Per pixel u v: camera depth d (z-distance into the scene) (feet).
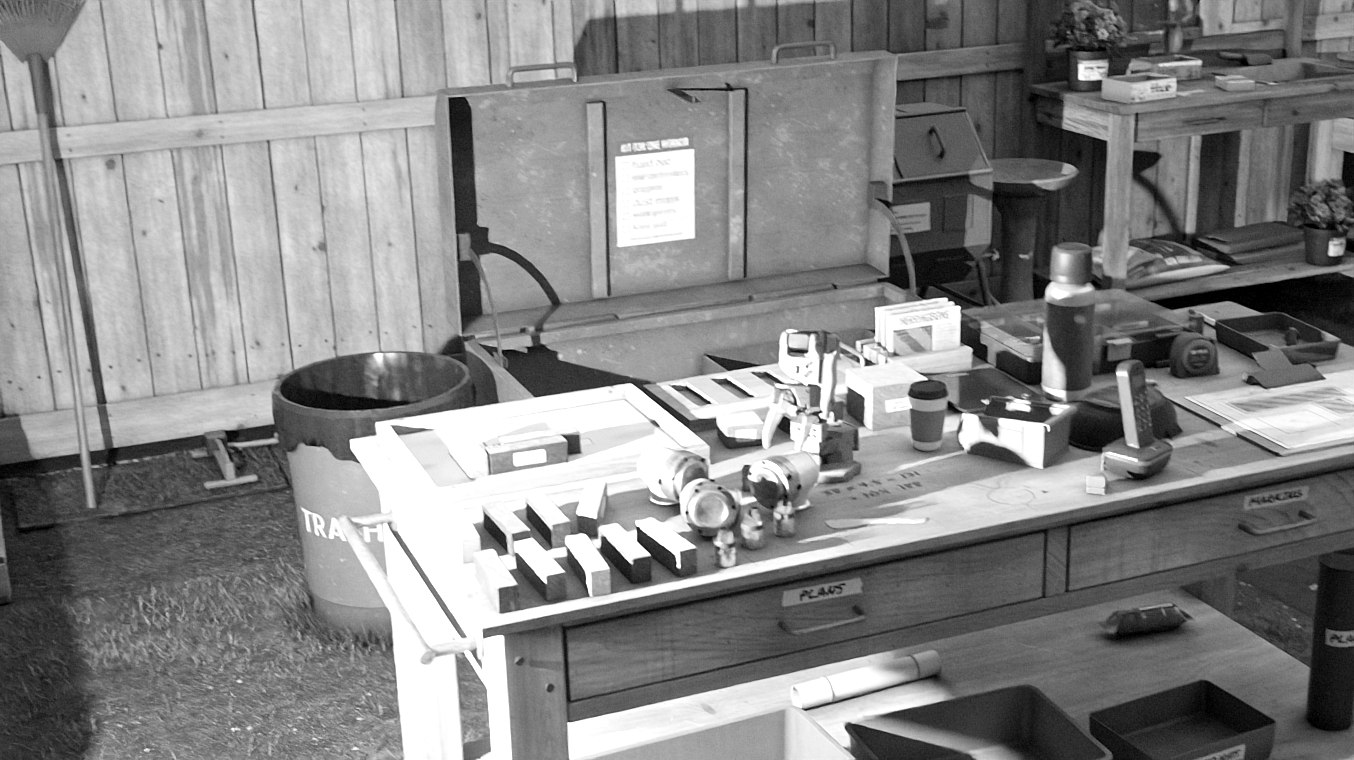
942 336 10.858
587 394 10.311
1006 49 20.433
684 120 15.570
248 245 17.766
